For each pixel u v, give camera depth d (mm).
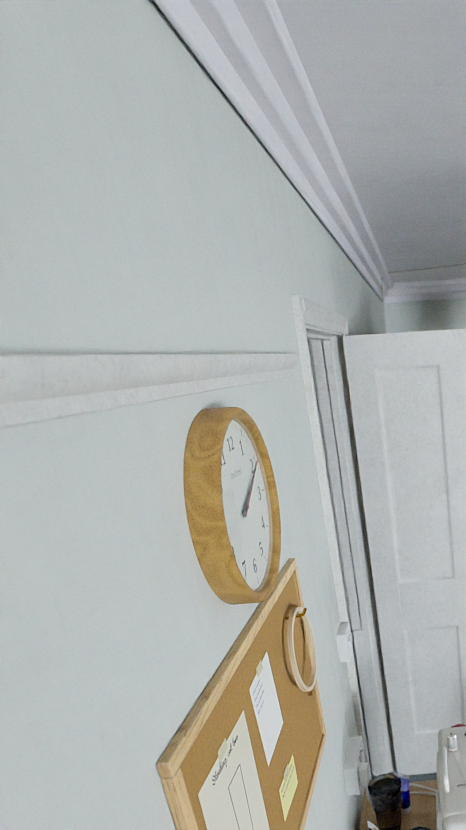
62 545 451
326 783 1302
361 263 2958
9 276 416
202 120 844
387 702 2756
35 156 456
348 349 2145
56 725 428
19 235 430
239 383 888
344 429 2292
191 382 702
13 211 426
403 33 1062
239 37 879
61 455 459
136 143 630
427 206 2331
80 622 466
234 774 741
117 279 567
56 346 464
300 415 1340
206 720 672
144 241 630
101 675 488
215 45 862
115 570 522
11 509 400
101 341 530
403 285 4700
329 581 1529
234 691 767
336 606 1602
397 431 2276
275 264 1217
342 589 1611
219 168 903
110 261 556
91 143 540
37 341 441
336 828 1369
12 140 431
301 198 1571
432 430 2284
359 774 1544
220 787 694
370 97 1316
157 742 572
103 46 576
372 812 1637
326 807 1283
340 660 1592
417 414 2258
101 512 508
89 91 543
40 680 415
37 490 428
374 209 2325
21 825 386
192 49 796
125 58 621
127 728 521
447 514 2409
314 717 1204
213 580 725
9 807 377
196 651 678
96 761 472
